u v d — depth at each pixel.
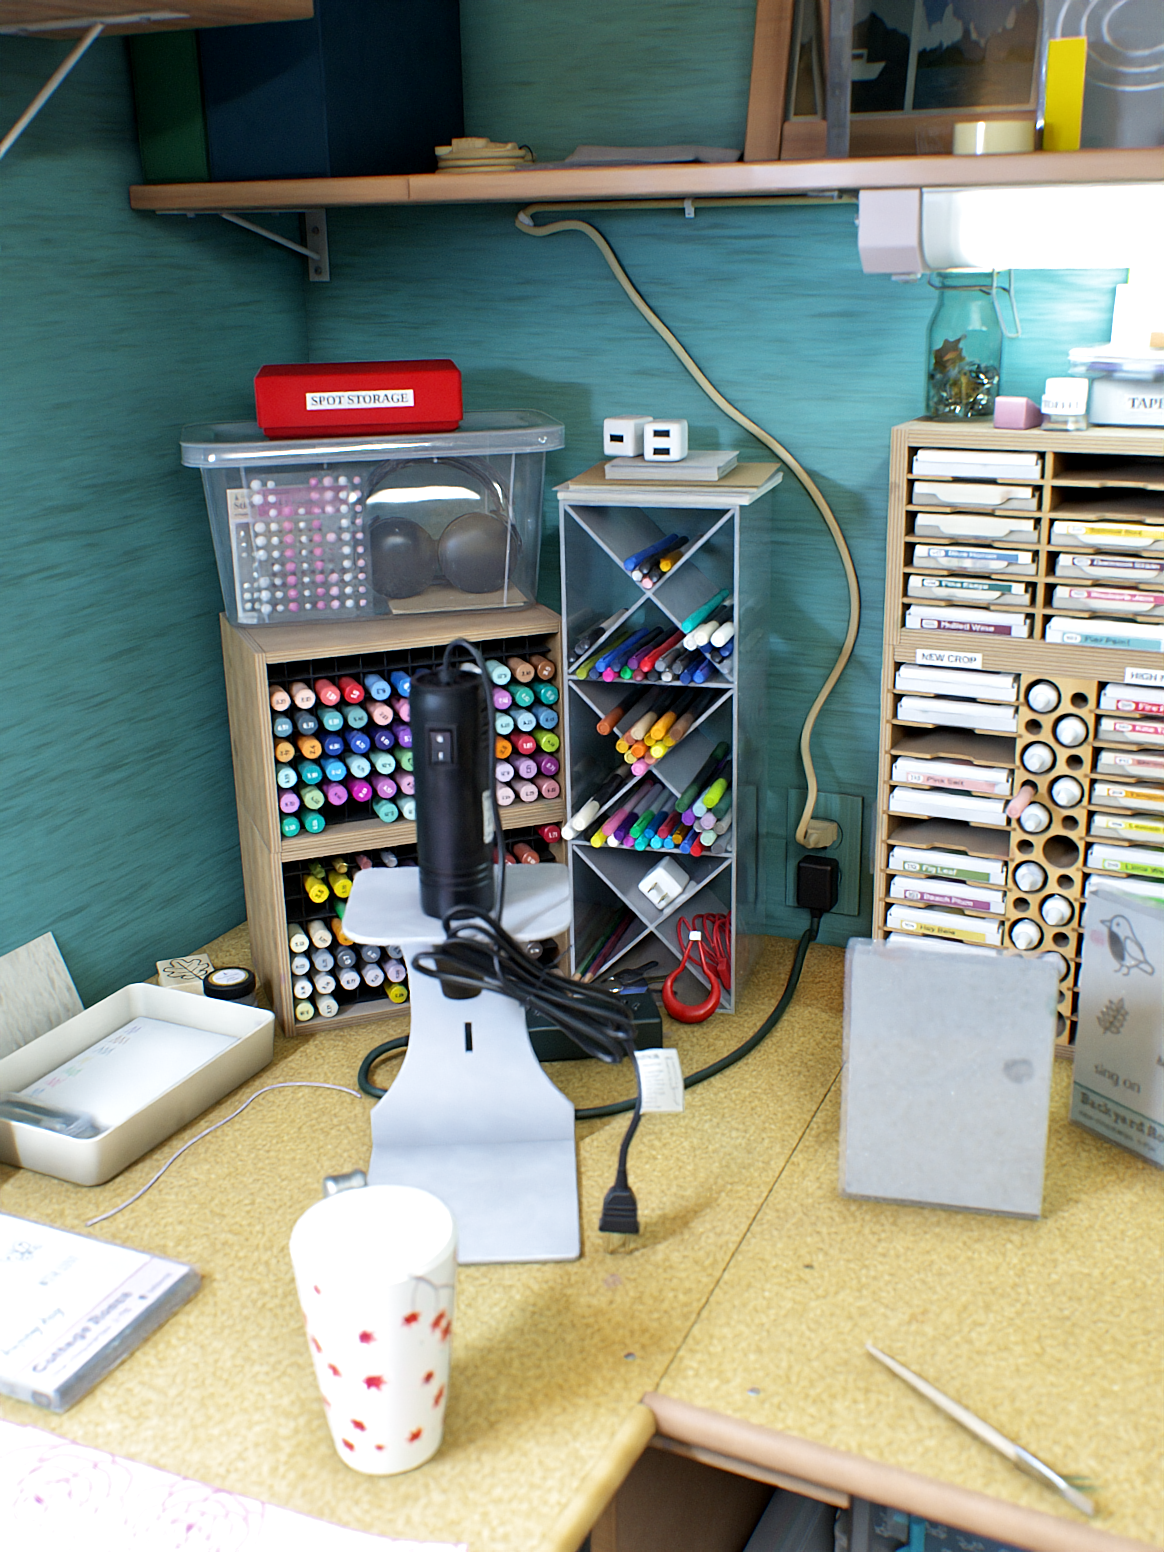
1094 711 1.244
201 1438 0.942
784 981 1.485
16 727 1.340
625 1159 1.091
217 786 1.580
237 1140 1.248
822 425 1.416
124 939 1.489
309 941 1.409
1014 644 1.256
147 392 1.427
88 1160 1.177
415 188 1.244
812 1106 1.276
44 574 1.347
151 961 1.526
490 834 1.087
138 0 1.066
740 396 1.441
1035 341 1.319
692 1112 1.272
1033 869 1.301
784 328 1.406
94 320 1.361
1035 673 1.255
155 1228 1.141
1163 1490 0.887
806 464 1.432
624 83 1.405
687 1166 1.200
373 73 1.333
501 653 1.395
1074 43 1.088
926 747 1.331
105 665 1.423
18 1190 1.190
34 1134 1.191
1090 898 1.183
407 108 1.381
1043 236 1.068
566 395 1.514
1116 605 1.217
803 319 1.396
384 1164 1.202
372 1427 0.893
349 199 1.283
